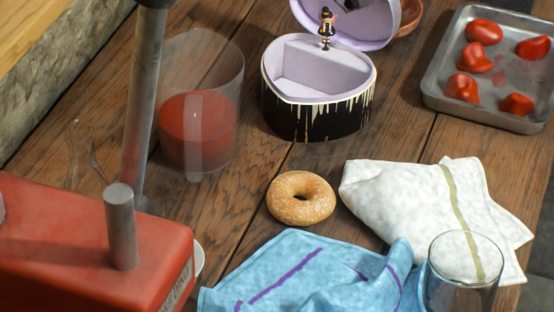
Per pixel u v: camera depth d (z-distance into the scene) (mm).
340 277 1202
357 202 1269
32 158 1365
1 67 972
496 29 1553
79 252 628
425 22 1612
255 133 1411
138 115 614
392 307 1175
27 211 652
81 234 639
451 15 1627
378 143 1401
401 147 1396
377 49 1421
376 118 1439
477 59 1513
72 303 618
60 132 1404
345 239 1269
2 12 1018
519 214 1306
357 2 1419
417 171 1274
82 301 613
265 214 1298
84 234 639
